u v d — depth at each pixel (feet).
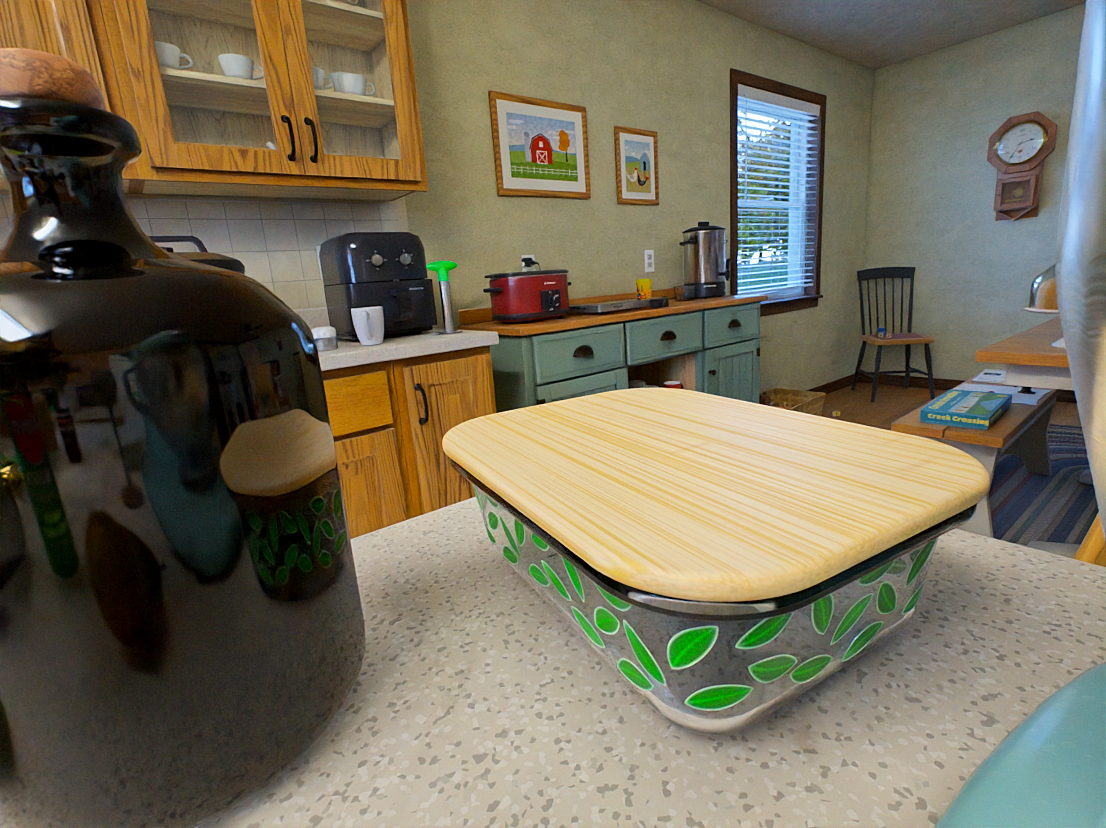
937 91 12.977
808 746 0.560
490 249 7.704
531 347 6.595
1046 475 8.424
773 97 11.369
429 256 7.156
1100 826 0.349
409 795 0.538
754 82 10.852
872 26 11.227
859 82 13.524
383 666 0.725
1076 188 0.261
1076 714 0.447
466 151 7.289
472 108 7.263
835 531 0.492
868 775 0.524
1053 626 0.708
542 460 0.742
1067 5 10.904
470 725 0.618
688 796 0.516
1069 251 0.266
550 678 0.681
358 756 0.587
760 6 9.994
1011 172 11.987
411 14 6.617
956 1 10.371
